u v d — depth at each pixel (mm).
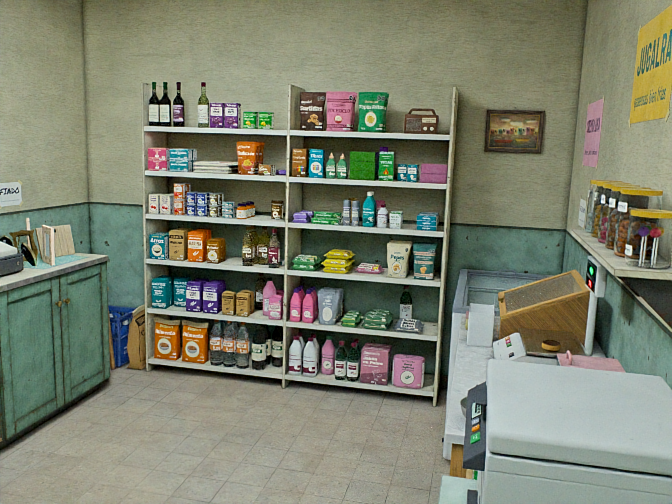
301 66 4365
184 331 4575
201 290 4479
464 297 3495
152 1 4529
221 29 4449
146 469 3271
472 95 4144
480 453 1299
